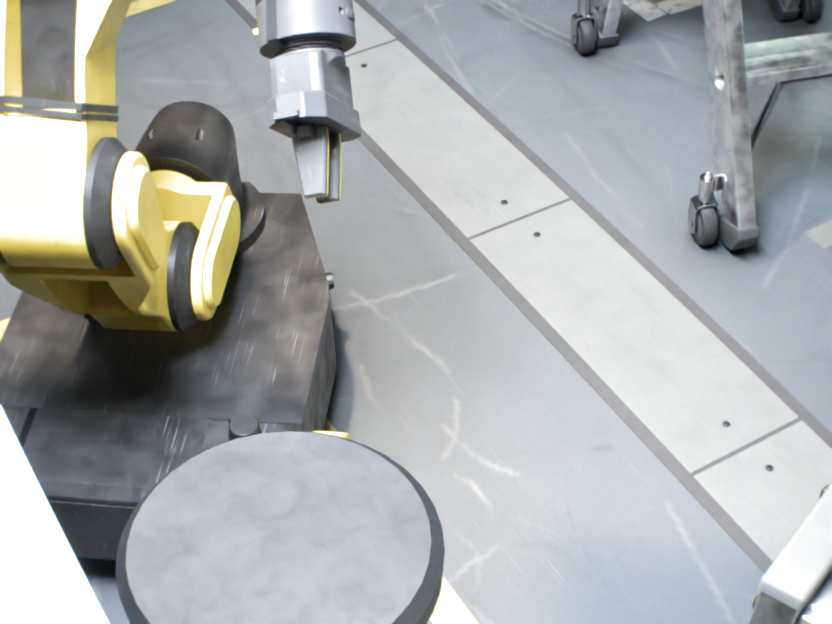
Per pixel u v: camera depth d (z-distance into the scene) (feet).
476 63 9.271
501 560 6.391
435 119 8.825
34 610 3.095
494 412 7.046
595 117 8.787
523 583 6.293
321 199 4.385
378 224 8.123
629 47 9.351
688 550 6.376
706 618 6.101
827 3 9.717
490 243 7.955
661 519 6.514
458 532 6.518
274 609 4.251
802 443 6.793
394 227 8.098
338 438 4.750
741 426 6.894
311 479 4.618
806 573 3.106
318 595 4.283
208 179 6.723
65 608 3.098
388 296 7.685
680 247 7.875
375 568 4.351
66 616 3.082
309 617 4.227
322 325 6.714
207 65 9.403
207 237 6.342
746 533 6.421
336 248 7.988
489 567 6.366
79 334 6.741
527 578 6.312
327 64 4.289
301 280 6.948
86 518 6.042
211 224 6.405
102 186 5.113
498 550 6.433
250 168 8.556
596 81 9.072
